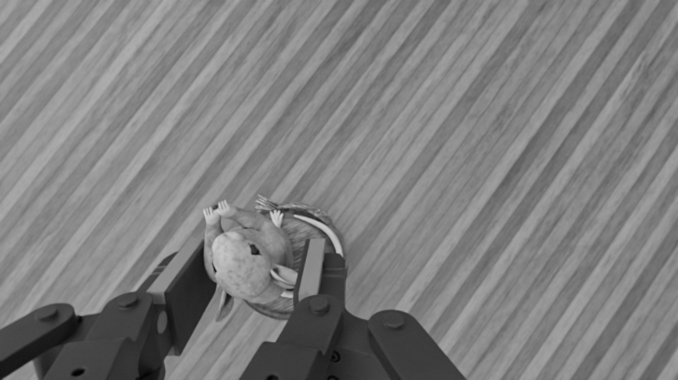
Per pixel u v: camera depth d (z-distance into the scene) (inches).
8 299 8.97
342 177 9.12
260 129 9.24
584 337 8.76
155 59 9.41
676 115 9.16
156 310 4.57
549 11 9.41
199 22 9.48
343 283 4.99
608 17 9.38
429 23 9.41
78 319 4.41
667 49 9.30
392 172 9.12
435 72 9.31
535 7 9.42
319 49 9.39
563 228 8.97
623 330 8.77
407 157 9.15
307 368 3.18
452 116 9.22
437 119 9.22
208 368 8.80
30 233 9.09
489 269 8.91
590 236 8.95
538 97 9.23
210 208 5.14
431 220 9.02
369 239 9.00
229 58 9.39
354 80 9.31
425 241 8.98
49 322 4.09
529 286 8.87
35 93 9.37
